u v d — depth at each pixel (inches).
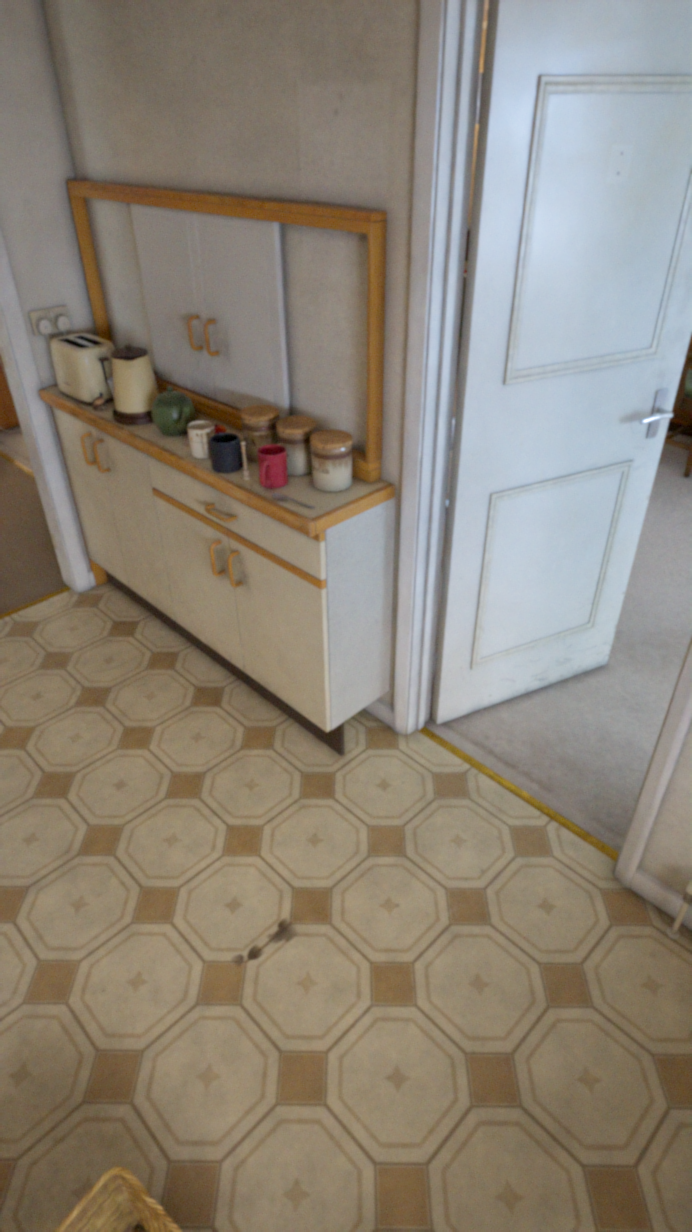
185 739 97.72
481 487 80.07
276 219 73.14
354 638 85.84
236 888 78.96
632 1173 57.49
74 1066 64.46
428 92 57.51
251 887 79.03
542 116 61.15
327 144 67.30
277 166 72.84
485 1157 58.49
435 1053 64.96
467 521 81.82
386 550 83.14
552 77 59.72
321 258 73.66
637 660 110.34
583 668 107.19
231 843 83.80
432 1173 57.66
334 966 71.65
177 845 83.67
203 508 89.29
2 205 95.70
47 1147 59.45
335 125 65.79
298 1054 65.03
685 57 64.13
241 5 67.86
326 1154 58.80
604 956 72.13
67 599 126.11
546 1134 59.74
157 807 88.26
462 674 95.68
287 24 65.05
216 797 89.42
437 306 66.96
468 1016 67.55
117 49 83.06
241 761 94.30
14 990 70.10
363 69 61.41
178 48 76.03
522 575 90.60
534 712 101.21
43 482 116.67
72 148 97.99
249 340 85.30
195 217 83.28
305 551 77.10
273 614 87.57
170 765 93.89
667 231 72.99
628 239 71.48
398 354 71.53
